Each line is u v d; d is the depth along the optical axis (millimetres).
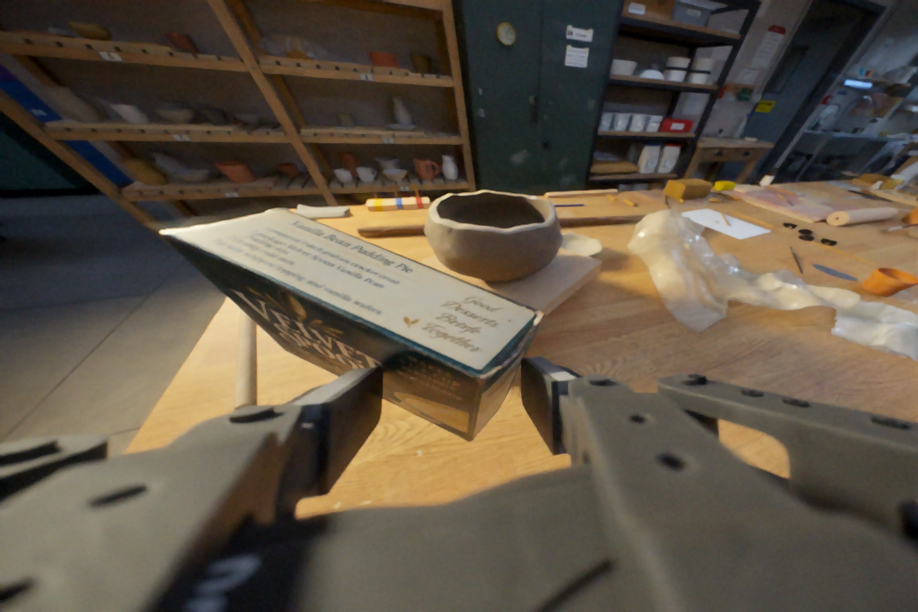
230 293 96
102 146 1540
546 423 71
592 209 985
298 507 264
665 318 528
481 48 1433
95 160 2324
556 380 68
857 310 551
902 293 665
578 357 436
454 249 348
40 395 1011
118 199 1456
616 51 2039
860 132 4528
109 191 1425
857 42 2676
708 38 1814
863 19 2606
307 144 1835
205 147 1682
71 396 1016
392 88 1771
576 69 1648
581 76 1685
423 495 279
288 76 1581
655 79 1893
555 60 1580
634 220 894
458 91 1607
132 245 1831
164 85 1456
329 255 89
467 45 1407
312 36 1502
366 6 1471
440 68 1778
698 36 1785
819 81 3015
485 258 347
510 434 333
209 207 1909
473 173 1991
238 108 1608
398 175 1873
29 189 2269
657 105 2456
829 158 4781
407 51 1669
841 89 3788
